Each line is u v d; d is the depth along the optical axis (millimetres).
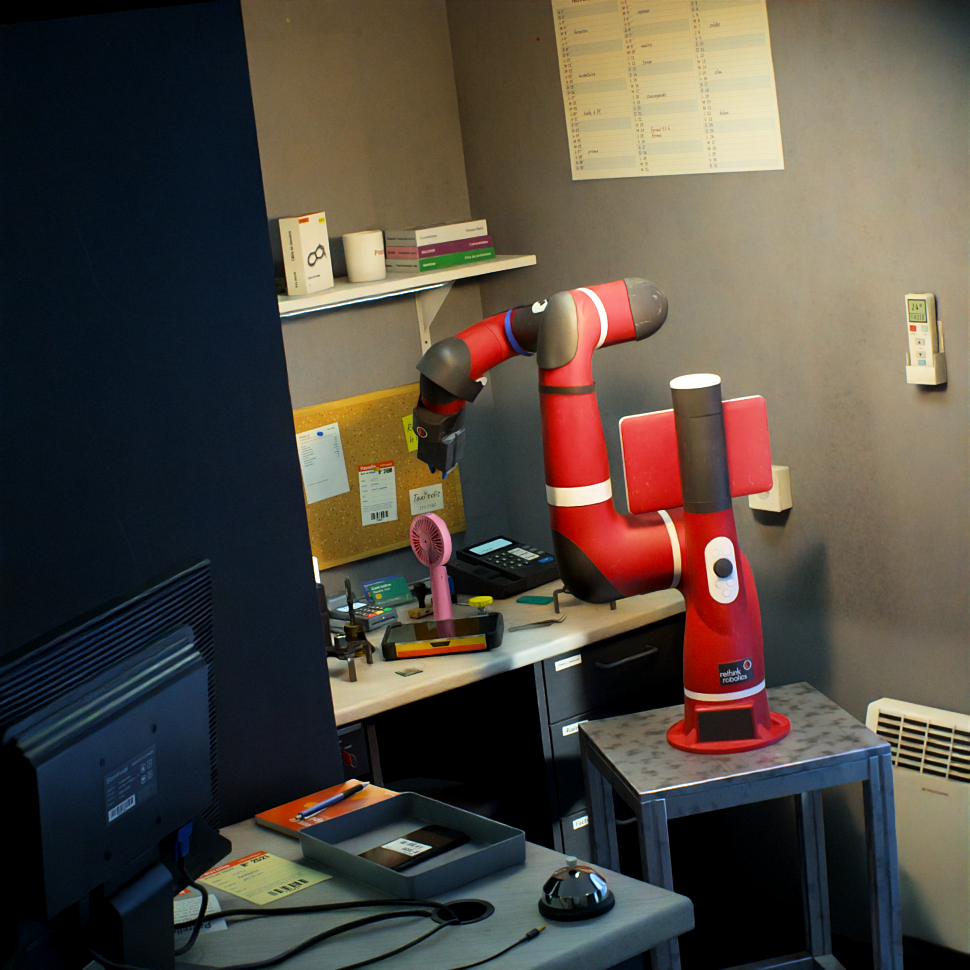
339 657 3765
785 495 3842
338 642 3786
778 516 3895
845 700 3850
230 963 2191
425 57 4360
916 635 3668
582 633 3901
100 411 2512
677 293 3991
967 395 3457
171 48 2525
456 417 3756
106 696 1997
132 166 2509
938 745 3566
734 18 3702
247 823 2627
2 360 2427
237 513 2641
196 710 2142
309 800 2653
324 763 2753
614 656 3979
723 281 3881
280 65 4148
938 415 3520
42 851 1881
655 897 2241
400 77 4326
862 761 3318
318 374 4268
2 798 1862
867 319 3607
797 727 3464
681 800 3264
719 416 3350
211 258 2587
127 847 2030
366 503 4349
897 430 3605
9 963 1892
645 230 4026
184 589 2173
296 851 2509
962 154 3352
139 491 2554
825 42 3541
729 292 3874
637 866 4063
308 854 2471
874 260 3563
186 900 2348
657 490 3391
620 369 4176
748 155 3751
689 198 3907
